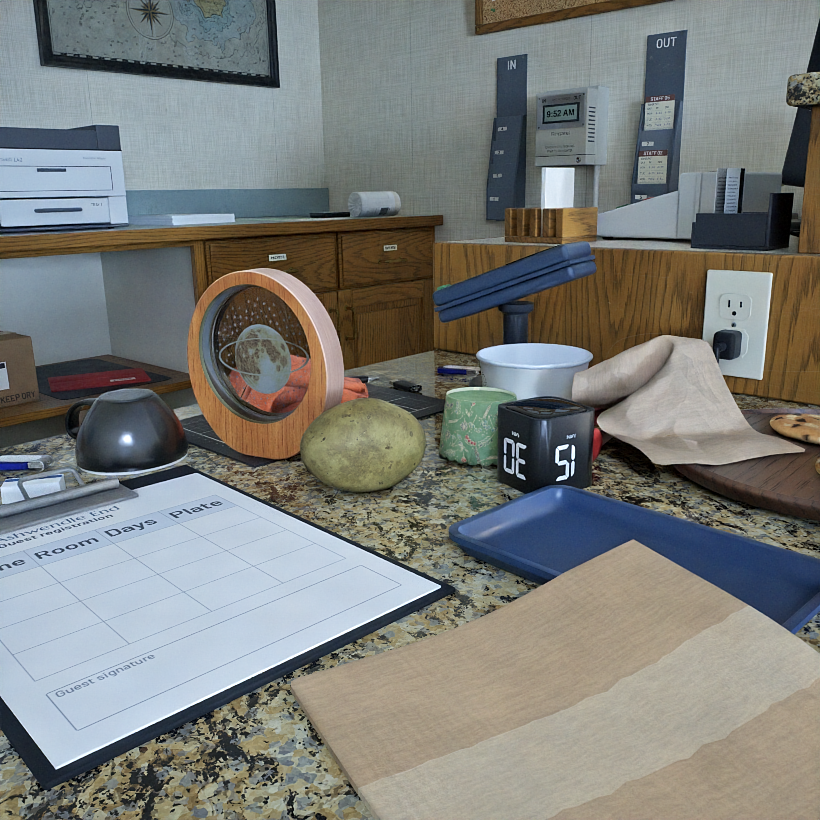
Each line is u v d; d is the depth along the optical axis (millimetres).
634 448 709
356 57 2856
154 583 465
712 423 698
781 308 838
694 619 385
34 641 405
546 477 594
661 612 393
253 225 2175
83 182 1950
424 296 2761
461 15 2521
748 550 477
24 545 520
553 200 1080
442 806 291
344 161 3003
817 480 582
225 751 329
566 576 433
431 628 421
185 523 551
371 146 2895
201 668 380
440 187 2721
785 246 922
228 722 347
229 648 396
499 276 866
